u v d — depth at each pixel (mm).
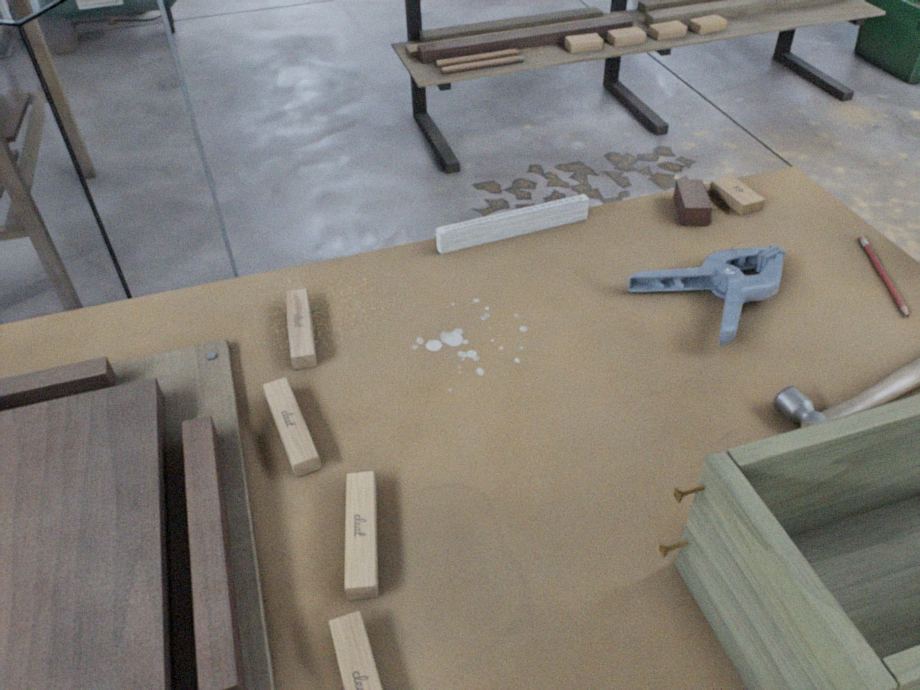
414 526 760
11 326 999
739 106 3178
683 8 2974
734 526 595
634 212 1165
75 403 832
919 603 668
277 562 733
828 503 699
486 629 679
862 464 671
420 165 2876
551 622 683
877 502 731
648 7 3043
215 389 889
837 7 3071
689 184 1161
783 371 908
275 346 960
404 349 950
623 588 706
